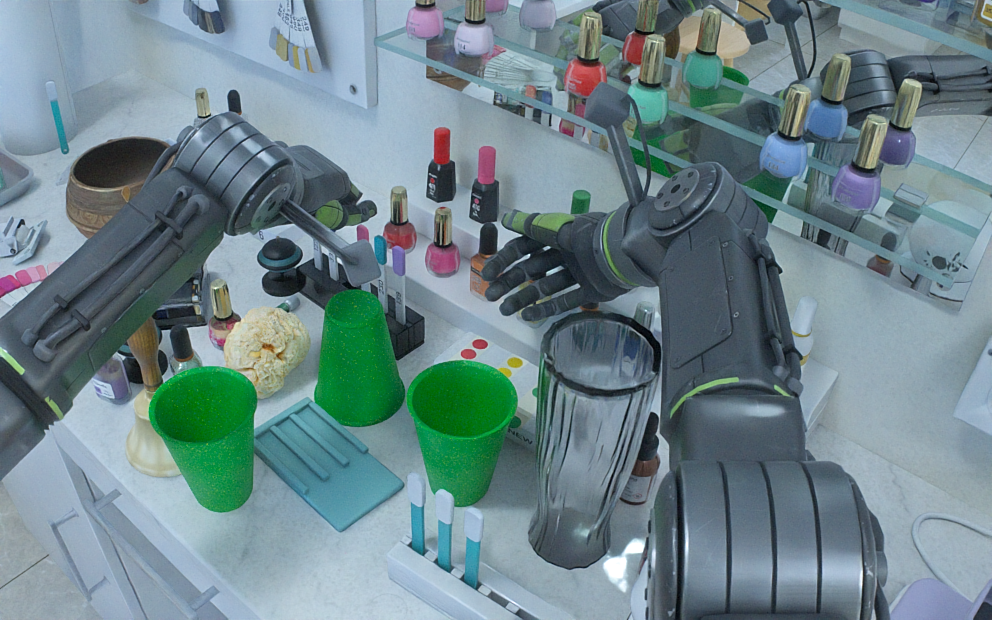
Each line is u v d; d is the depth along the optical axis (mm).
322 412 779
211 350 855
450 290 895
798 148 634
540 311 749
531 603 613
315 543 685
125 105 1264
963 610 578
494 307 876
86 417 775
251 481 705
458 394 717
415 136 999
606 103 587
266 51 1076
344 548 683
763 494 328
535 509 722
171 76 1300
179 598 734
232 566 663
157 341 683
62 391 470
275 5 1021
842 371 767
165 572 1206
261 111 1181
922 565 680
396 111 1000
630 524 713
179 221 509
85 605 1566
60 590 1586
